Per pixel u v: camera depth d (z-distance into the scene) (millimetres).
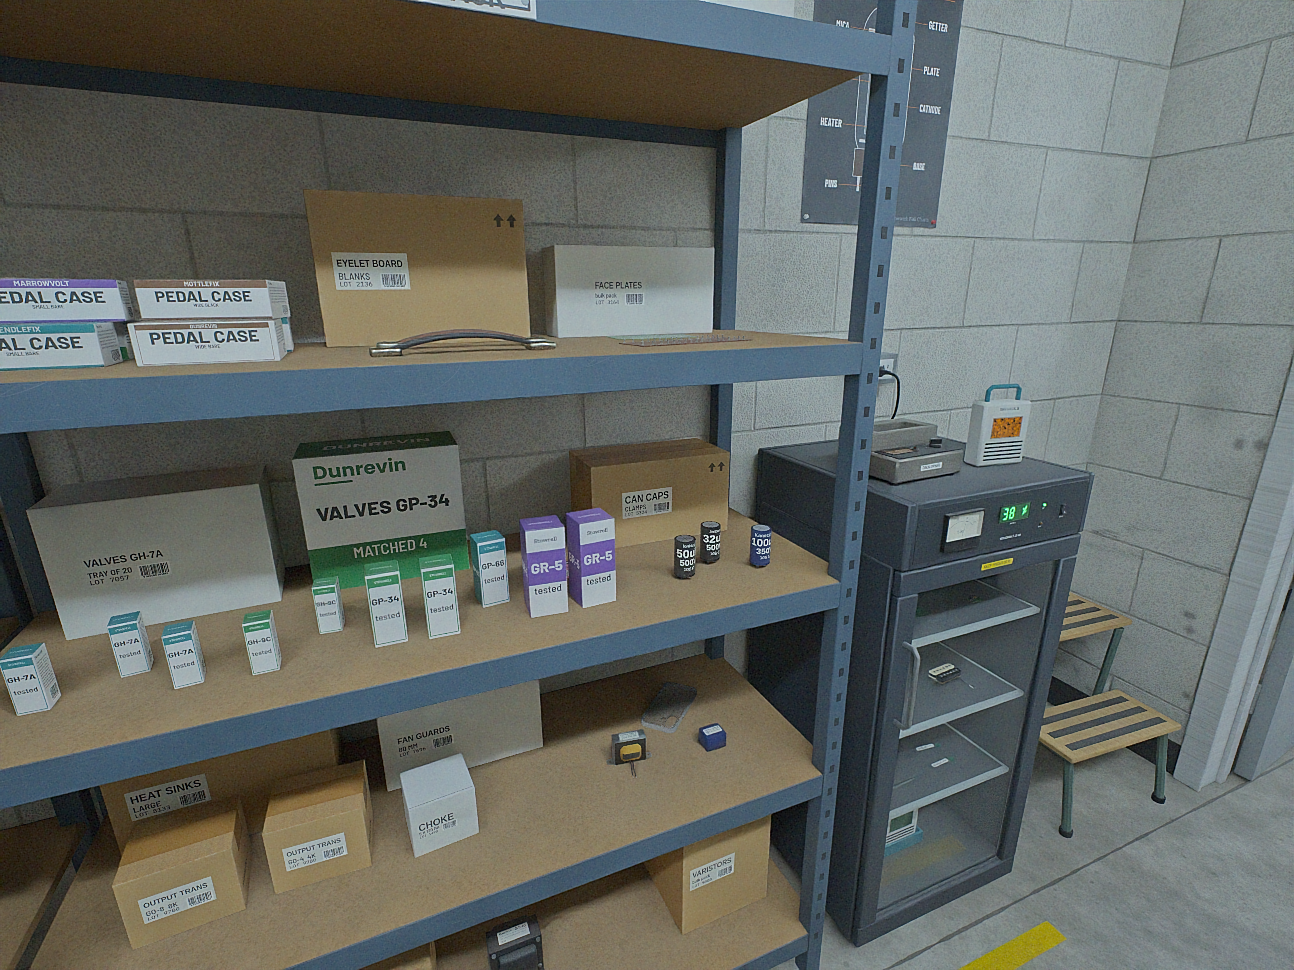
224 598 945
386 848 996
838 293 1410
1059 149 1550
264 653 786
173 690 761
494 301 988
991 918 1406
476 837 1014
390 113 986
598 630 886
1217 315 1593
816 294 1389
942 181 1440
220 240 952
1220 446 1620
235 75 881
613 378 779
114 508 858
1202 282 1613
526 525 905
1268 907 1429
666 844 1030
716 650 1497
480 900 913
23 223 863
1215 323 1599
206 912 877
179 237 932
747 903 1308
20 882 948
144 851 864
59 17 699
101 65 841
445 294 959
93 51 794
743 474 1441
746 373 852
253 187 950
